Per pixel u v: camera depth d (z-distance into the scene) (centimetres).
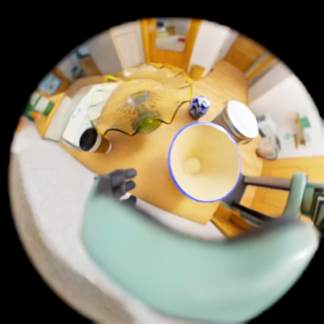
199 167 26.0
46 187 5.7
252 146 118.9
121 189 9.7
